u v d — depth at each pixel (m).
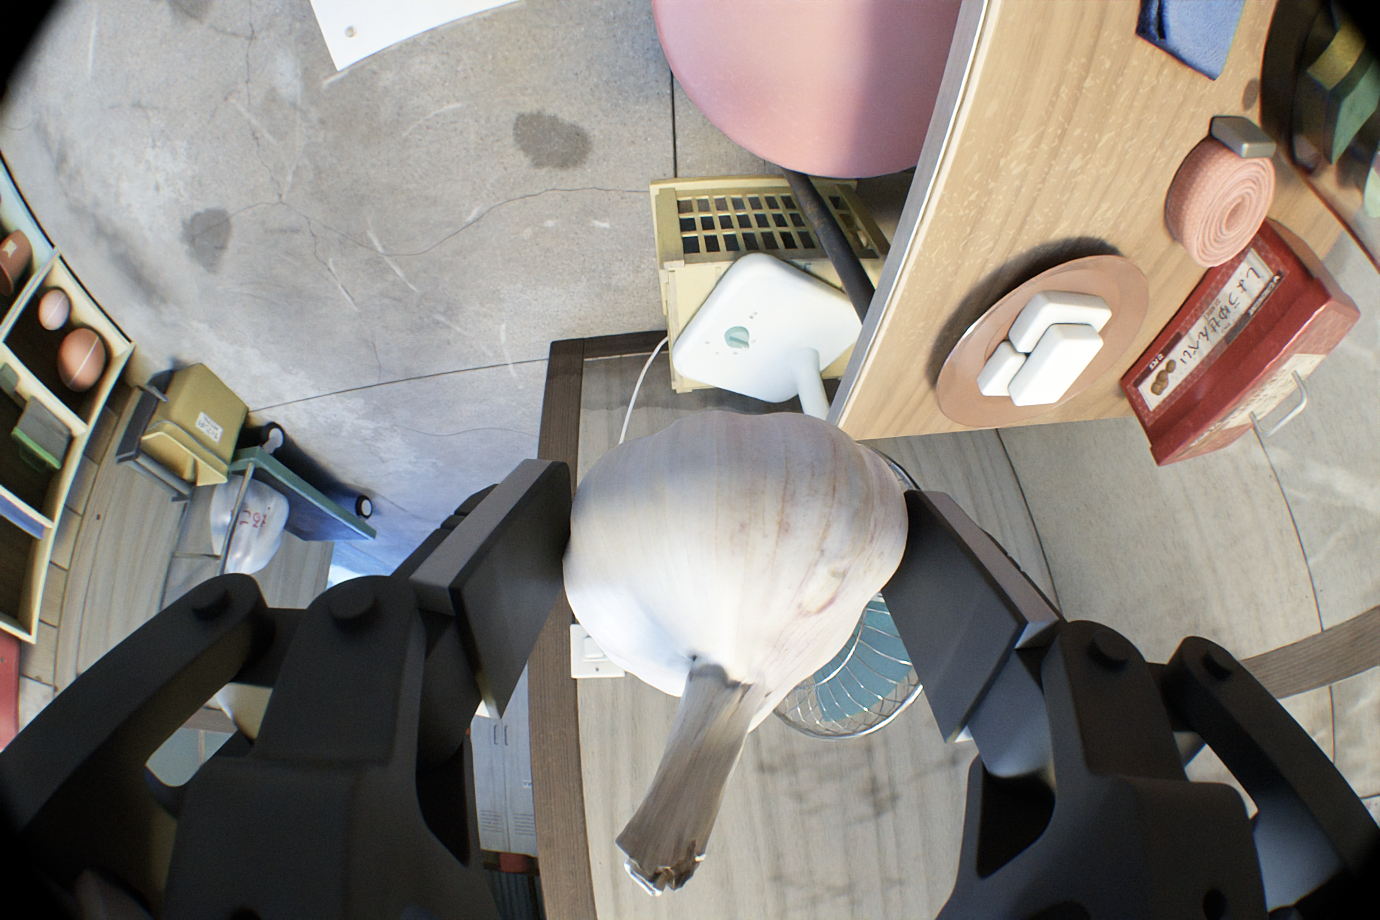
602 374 0.915
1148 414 0.266
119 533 0.607
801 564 0.053
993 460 0.810
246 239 0.543
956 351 0.231
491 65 0.449
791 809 0.524
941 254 0.192
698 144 0.614
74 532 0.437
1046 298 0.197
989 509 0.756
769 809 0.525
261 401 0.944
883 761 0.552
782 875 0.470
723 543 0.052
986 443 0.830
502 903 2.072
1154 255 0.177
